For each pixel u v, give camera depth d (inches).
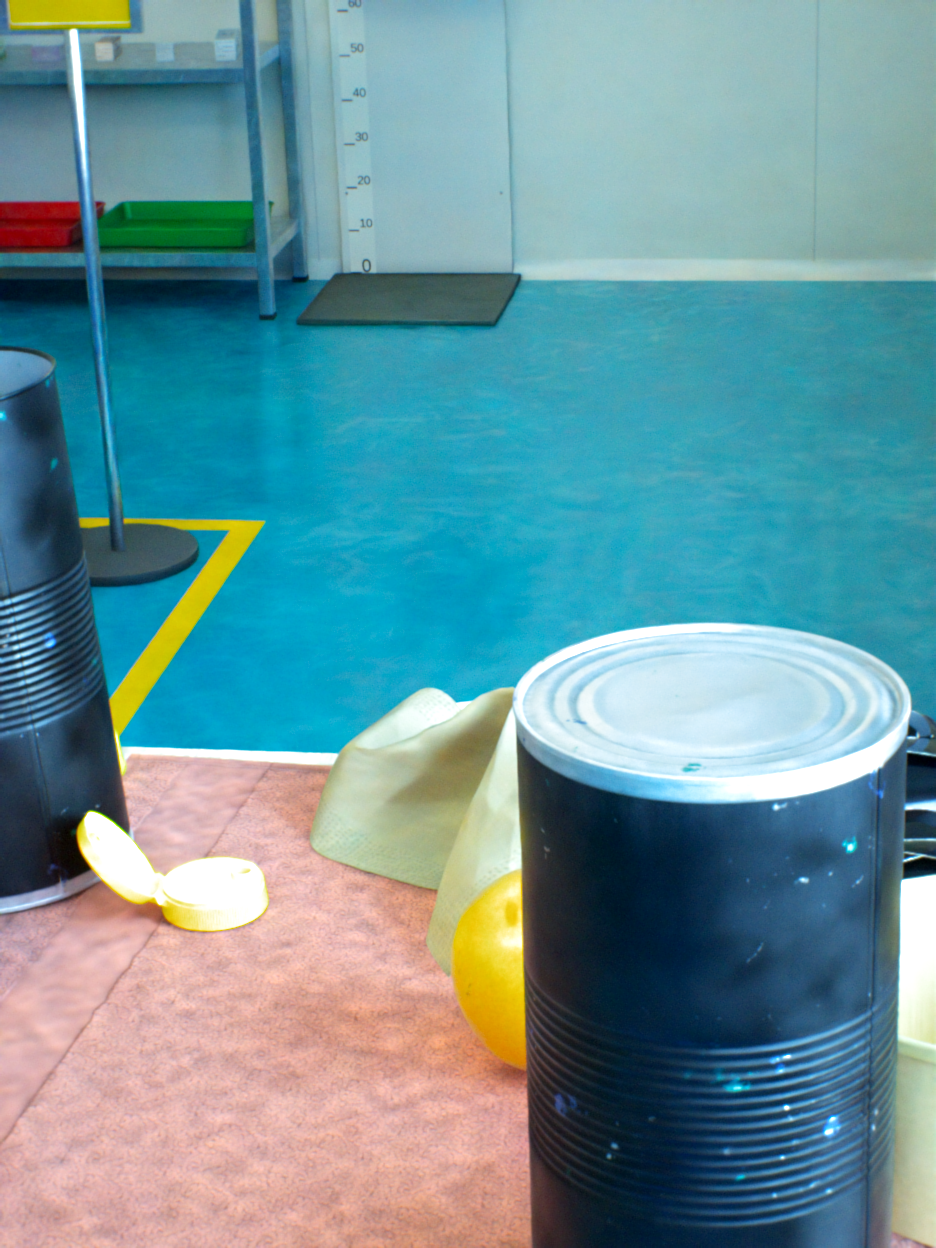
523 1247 30.03
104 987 36.17
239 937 37.42
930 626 148.13
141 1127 32.74
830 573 156.88
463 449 183.17
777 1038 24.61
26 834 38.04
